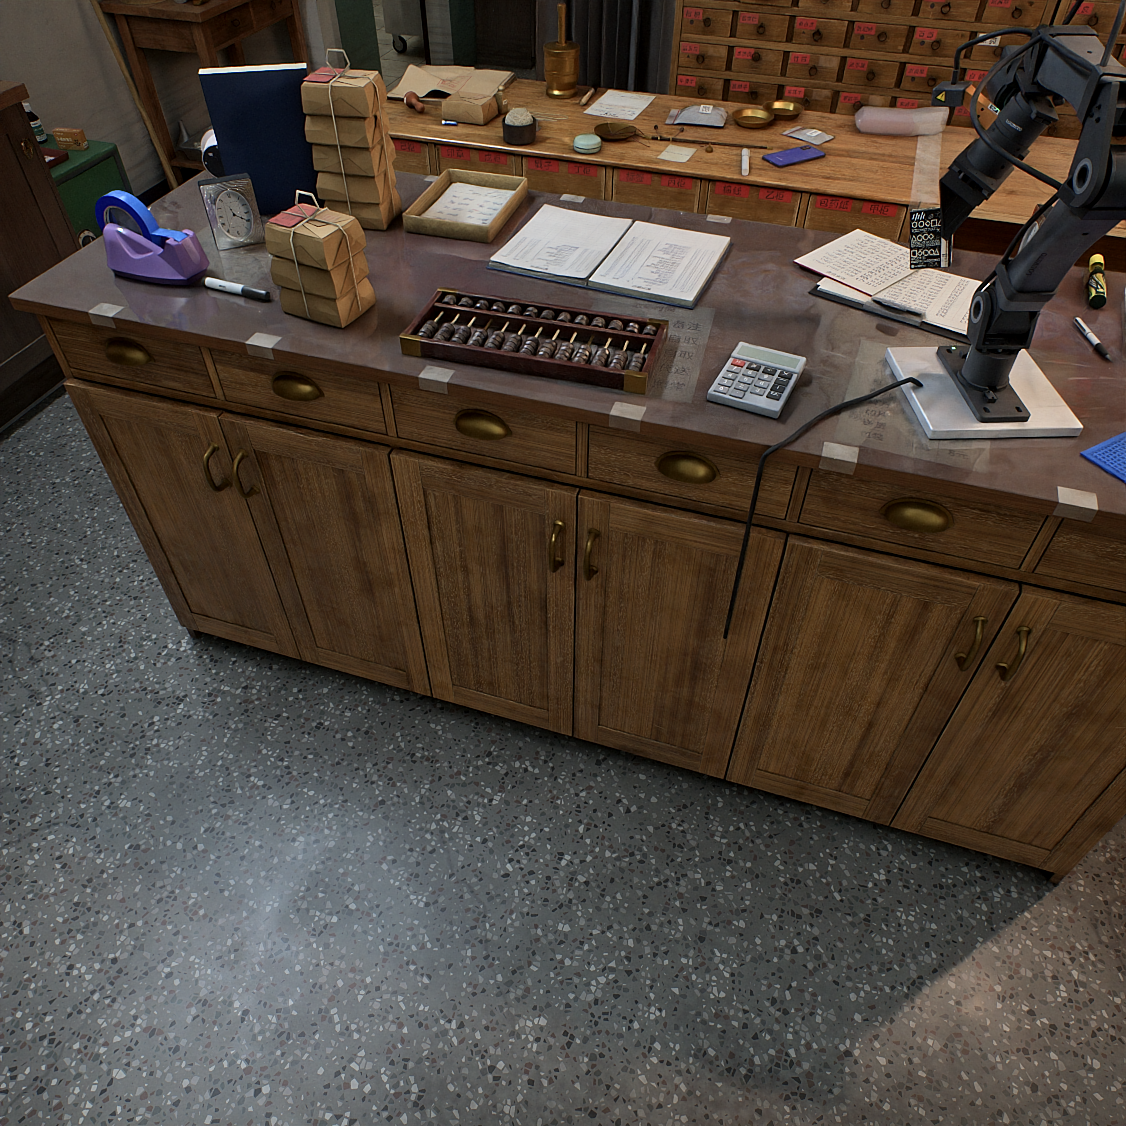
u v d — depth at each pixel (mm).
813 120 2415
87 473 2695
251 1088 1523
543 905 1751
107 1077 1534
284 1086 1525
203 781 1946
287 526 1747
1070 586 1271
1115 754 1452
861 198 2082
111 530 2516
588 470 1415
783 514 1349
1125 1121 1491
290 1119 1490
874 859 1821
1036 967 1669
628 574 1526
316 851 1830
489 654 1831
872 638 1445
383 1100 1511
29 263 2738
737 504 1365
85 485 2656
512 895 1765
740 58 3111
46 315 1529
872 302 1498
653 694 1745
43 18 3188
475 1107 1504
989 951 1690
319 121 1579
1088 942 1702
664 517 1402
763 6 2981
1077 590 1272
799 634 1494
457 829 1866
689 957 1681
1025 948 1694
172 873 1796
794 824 1876
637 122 2401
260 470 1649
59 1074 1537
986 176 1227
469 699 1973
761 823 1878
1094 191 963
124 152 3677
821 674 1546
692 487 1370
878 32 2928
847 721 1612
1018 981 1651
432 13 5095
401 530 1637
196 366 1539
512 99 2529
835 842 1847
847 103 3102
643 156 2231
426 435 1476
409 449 1559
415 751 2001
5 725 2048
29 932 1711
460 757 1990
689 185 2196
